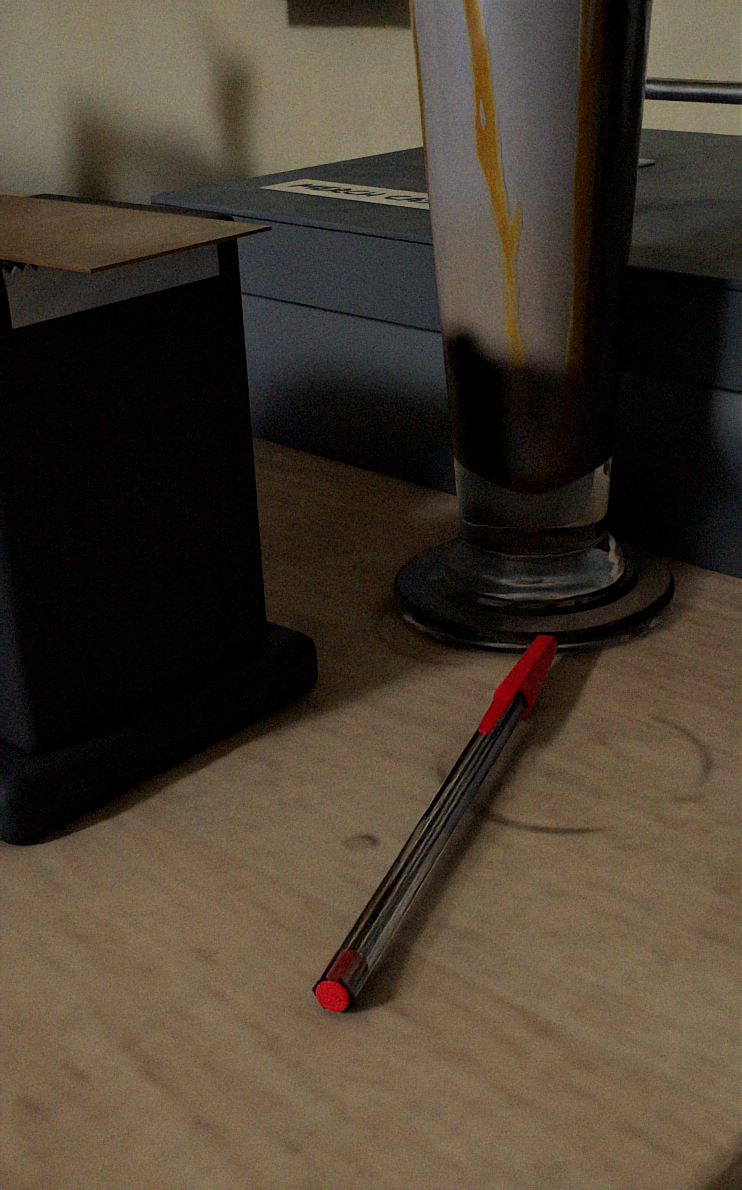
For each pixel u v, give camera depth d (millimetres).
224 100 1028
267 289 566
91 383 328
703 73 781
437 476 532
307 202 569
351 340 542
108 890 322
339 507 524
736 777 353
